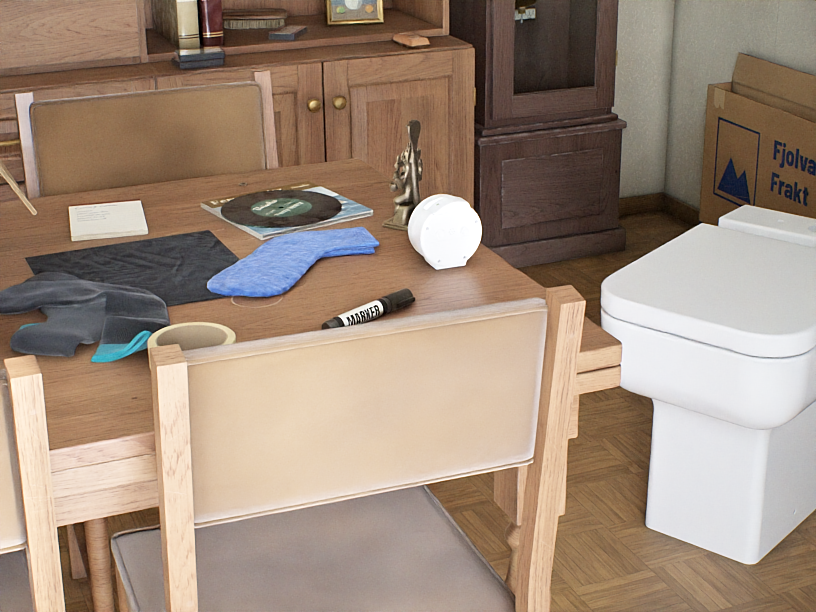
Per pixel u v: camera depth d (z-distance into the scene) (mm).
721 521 2498
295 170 2211
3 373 1200
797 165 3570
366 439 1329
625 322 2372
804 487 2592
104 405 1415
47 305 1638
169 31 3387
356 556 1692
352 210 1988
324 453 1318
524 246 3927
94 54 3182
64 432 1359
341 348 1271
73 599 2410
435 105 3408
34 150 2166
